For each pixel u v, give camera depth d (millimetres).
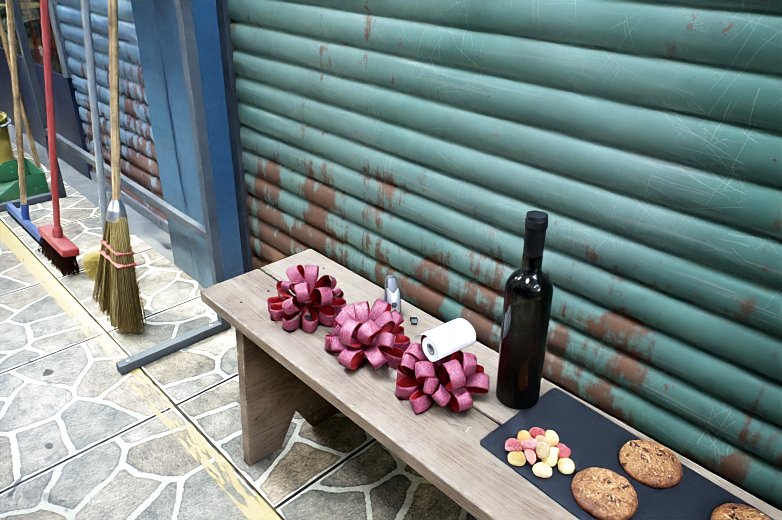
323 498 1334
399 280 1499
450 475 845
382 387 1007
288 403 1422
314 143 1570
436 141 1263
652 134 932
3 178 2908
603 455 884
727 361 973
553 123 1052
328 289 1140
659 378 1061
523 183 1135
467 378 973
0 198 2691
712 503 814
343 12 1350
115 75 1616
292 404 1433
